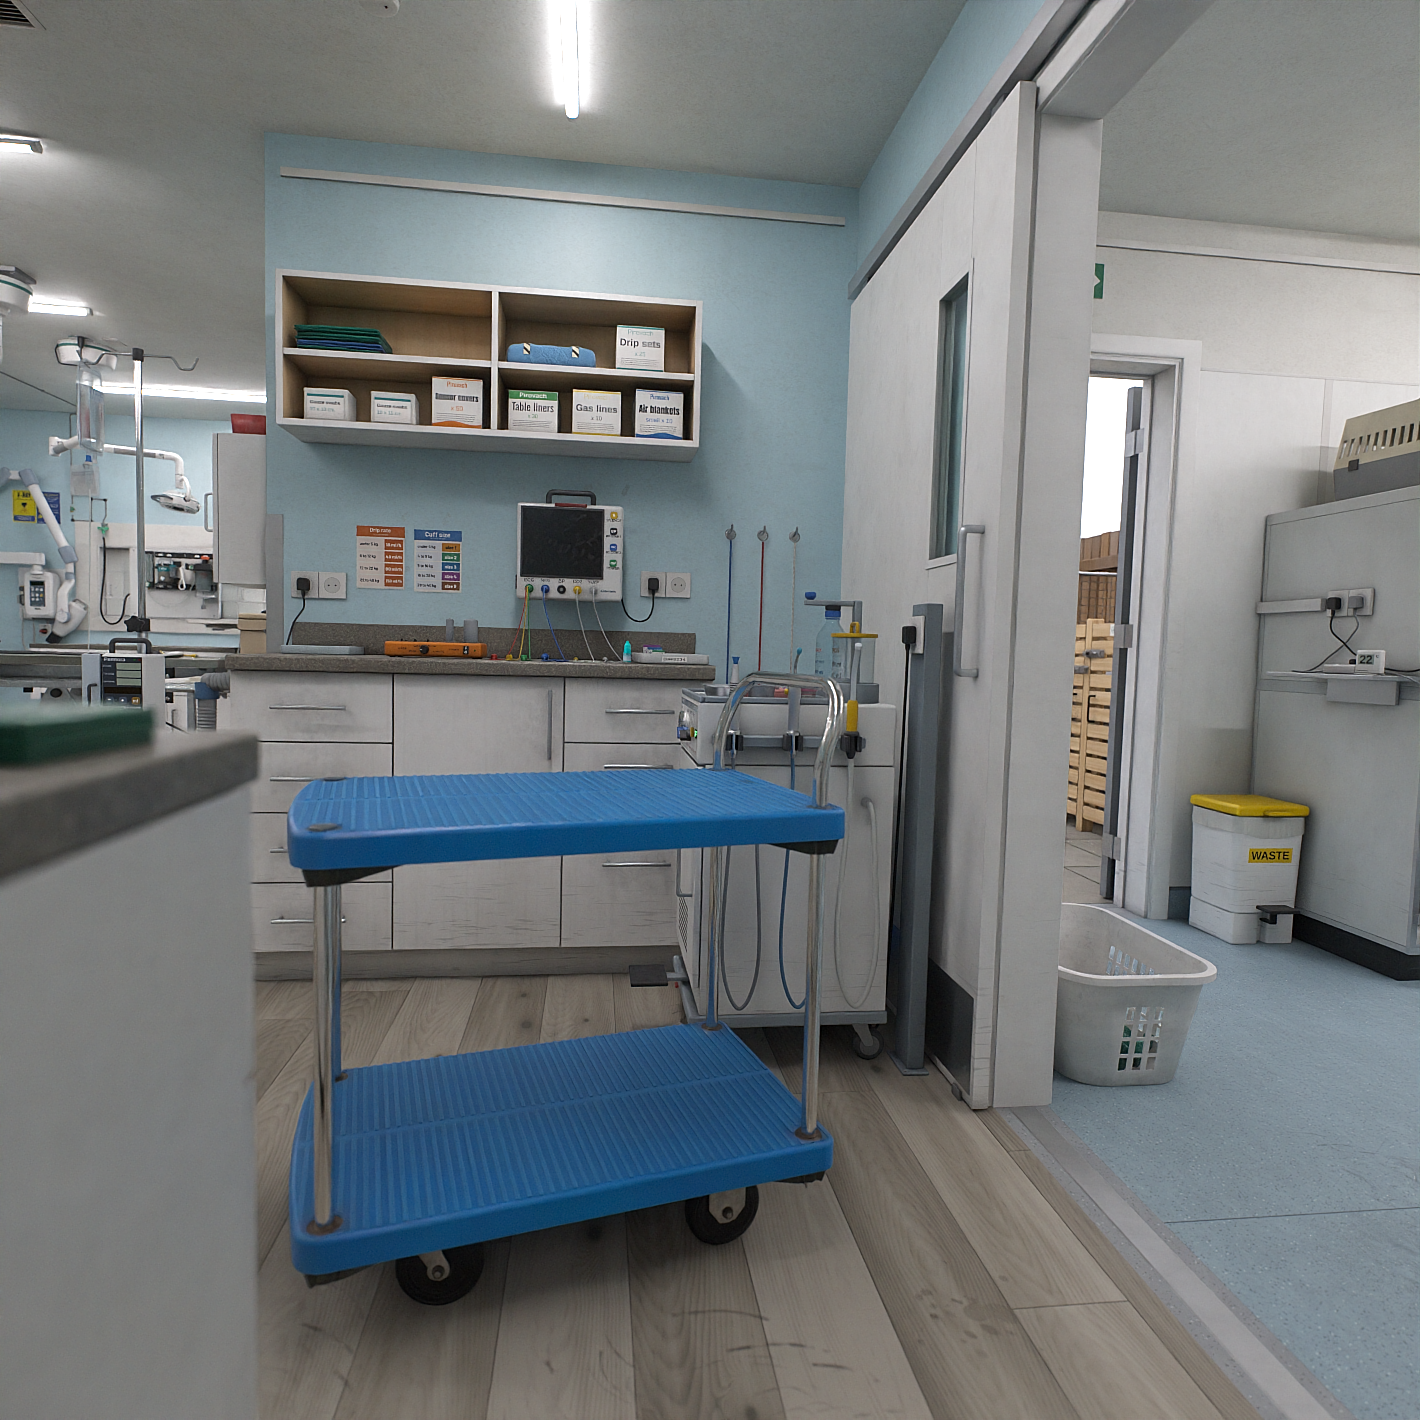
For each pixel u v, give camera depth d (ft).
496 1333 4.107
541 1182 4.220
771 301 9.927
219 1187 1.565
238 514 9.579
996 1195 5.260
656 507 9.921
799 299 9.965
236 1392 1.659
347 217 9.316
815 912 4.594
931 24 7.357
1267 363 10.721
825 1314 4.278
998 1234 4.905
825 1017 6.743
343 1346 4.008
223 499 9.550
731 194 9.794
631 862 8.430
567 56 7.704
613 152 9.381
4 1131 0.984
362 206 9.327
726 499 10.013
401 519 9.588
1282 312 10.701
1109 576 18.848
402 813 4.106
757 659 10.181
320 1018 3.774
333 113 8.817
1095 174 5.924
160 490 21.373
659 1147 4.541
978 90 6.843
